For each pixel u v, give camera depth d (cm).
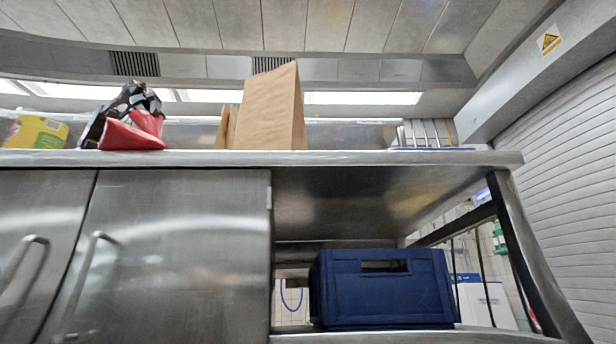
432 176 79.9
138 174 69.1
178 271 61.4
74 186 67.2
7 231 63.2
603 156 256.9
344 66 375.0
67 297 59.0
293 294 349.5
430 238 118.6
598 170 259.5
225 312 59.0
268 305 62.0
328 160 72.5
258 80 97.7
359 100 406.4
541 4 309.4
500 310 311.7
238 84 374.1
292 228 123.5
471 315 309.7
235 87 376.9
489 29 343.9
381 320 70.4
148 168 70.6
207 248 63.5
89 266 57.7
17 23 338.8
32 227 63.6
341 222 117.7
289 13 320.2
